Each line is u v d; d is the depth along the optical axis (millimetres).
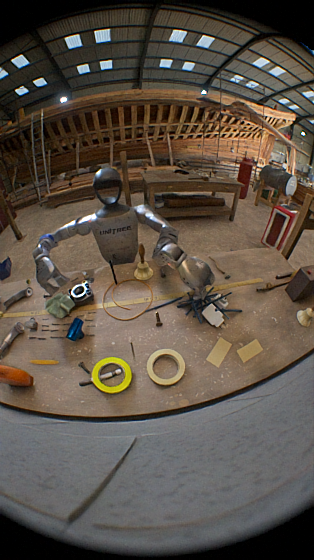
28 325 515
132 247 763
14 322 545
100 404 365
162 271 704
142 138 5631
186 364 445
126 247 748
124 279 696
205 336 504
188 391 388
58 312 546
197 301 579
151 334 521
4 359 426
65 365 443
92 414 342
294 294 544
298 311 521
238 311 545
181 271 454
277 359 410
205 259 766
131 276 707
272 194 3460
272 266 719
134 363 455
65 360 454
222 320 509
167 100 3055
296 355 402
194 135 5794
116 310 590
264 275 678
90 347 491
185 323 543
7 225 3721
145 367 445
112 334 524
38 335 512
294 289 542
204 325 532
